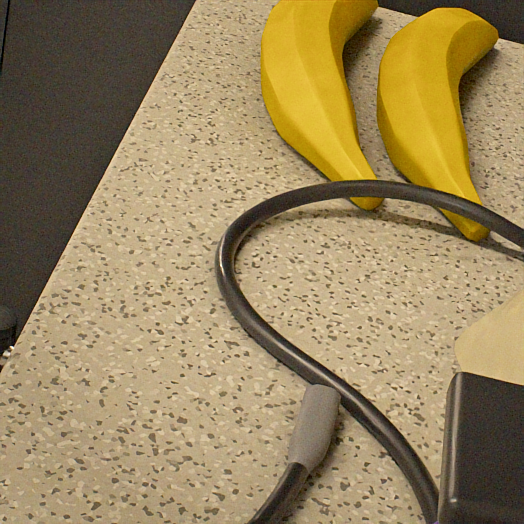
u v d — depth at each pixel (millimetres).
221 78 596
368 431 424
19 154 792
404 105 559
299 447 397
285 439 412
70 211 807
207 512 379
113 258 468
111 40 756
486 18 736
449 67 590
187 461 394
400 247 517
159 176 518
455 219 532
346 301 479
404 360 459
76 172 795
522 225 552
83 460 384
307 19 588
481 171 582
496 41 676
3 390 400
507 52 693
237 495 387
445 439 106
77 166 793
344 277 491
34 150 790
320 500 394
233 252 478
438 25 618
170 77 586
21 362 412
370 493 401
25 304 839
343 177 531
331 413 412
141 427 401
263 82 572
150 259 472
